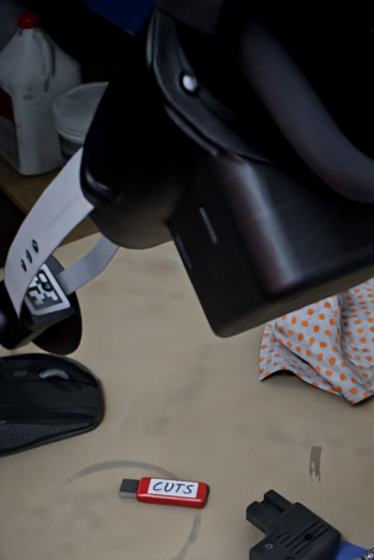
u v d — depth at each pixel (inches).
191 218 8.45
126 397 28.88
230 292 8.32
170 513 25.94
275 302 7.71
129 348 30.39
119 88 7.86
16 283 12.30
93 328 30.97
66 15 93.73
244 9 5.21
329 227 7.66
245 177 7.51
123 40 95.71
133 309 31.72
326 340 29.03
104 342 30.53
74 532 25.30
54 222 10.19
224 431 28.14
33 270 11.27
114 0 47.48
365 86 5.65
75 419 27.30
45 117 74.40
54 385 27.41
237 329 8.80
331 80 5.83
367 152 6.45
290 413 28.79
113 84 8.04
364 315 31.62
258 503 25.28
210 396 29.10
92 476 26.67
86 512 25.78
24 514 25.60
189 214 8.46
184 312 31.75
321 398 29.30
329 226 7.66
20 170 76.75
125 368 29.75
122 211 9.11
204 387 29.36
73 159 9.43
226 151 7.47
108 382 29.28
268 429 28.29
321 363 29.07
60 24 82.14
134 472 26.86
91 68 91.34
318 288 7.82
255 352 30.57
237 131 7.49
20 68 71.91
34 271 11.25
